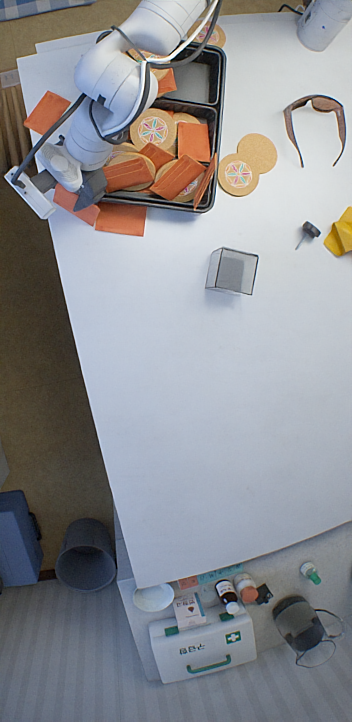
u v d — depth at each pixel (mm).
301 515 783
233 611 787
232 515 785
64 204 831
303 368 815
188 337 821
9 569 1403
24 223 1756
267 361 816
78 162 613
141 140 813
